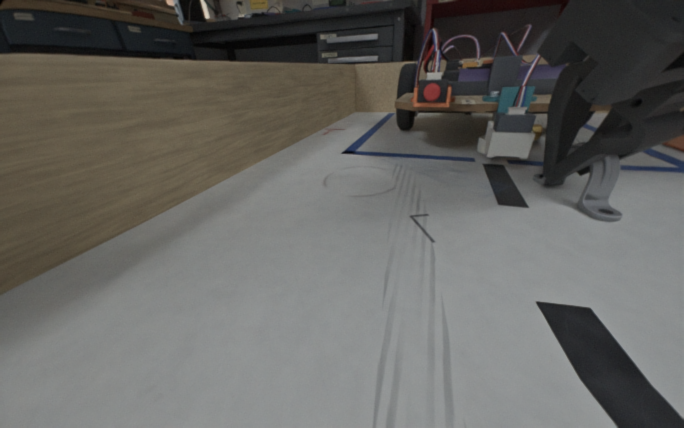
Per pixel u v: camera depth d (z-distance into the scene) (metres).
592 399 0.073
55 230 0.132
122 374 0.084
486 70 0.266
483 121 0.437
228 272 0.126
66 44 1.094
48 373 0.086
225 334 0.095
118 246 0.149
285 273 0.124
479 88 0.266
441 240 0.142
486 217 0.162
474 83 0.265
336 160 0.275
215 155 0.223
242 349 0.090
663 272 0.115
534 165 0.240
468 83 0.267
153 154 0.173
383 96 0.552
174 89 0.181
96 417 0.074
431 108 0.226
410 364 0.083
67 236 0.137
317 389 0.078
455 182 0.212
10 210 0.118
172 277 0.124
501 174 0.223
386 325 0.096
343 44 1.467
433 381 0.078
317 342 0.091
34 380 0.084
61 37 1.078
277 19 1.472
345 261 0.130
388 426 0.069
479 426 0.068
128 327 0.100
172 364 0.086
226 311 0.105
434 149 0.299
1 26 0.929
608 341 0.087
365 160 0.271
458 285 0.112
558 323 0.094
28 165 0.121
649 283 0.110
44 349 0.093
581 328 0.092
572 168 0.152
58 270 0.132
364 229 0.155
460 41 1.801
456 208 0.173
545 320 0.095
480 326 0.094
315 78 0.380
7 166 0.115
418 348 0.088
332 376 0.081
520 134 0.193
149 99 0.166
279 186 0.218
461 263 0.125
